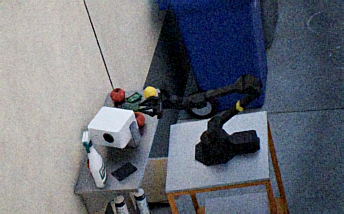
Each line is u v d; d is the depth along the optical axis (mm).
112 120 4581
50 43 4404
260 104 6020
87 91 4783
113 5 5229
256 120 4764
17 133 4018
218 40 5764
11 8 4053
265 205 4942
